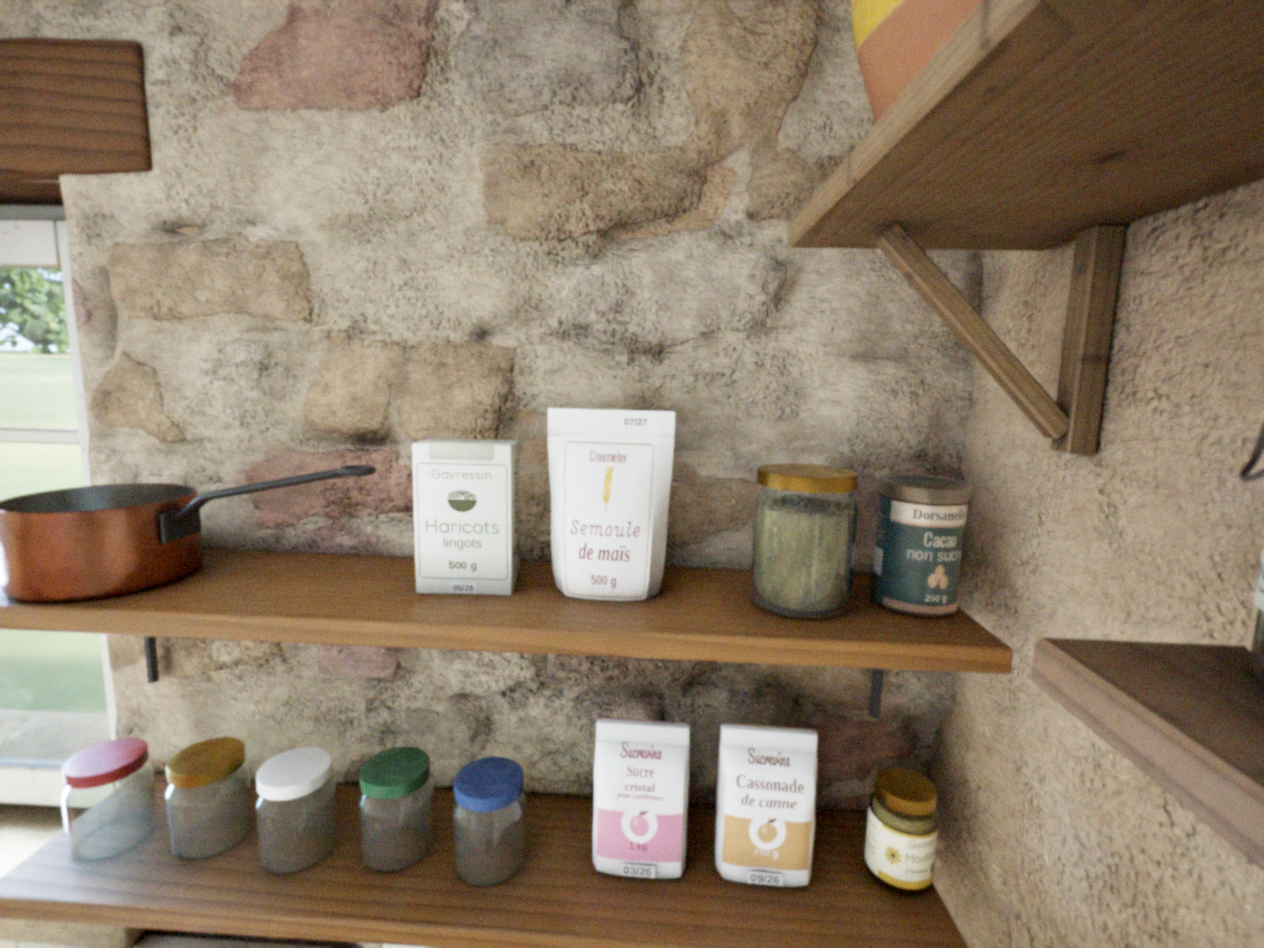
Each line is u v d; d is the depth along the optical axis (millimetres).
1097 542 501
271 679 809
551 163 686
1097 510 496
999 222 466
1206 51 223
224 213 733
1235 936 377
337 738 813
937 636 543
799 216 524
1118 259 467
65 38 690
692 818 740
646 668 771
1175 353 420
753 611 591
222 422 766
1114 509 477
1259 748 191
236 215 736
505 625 545
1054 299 550
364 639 549
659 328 713
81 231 733
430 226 729
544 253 716
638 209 702
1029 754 590
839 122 677
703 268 702
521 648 543
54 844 678
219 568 682
